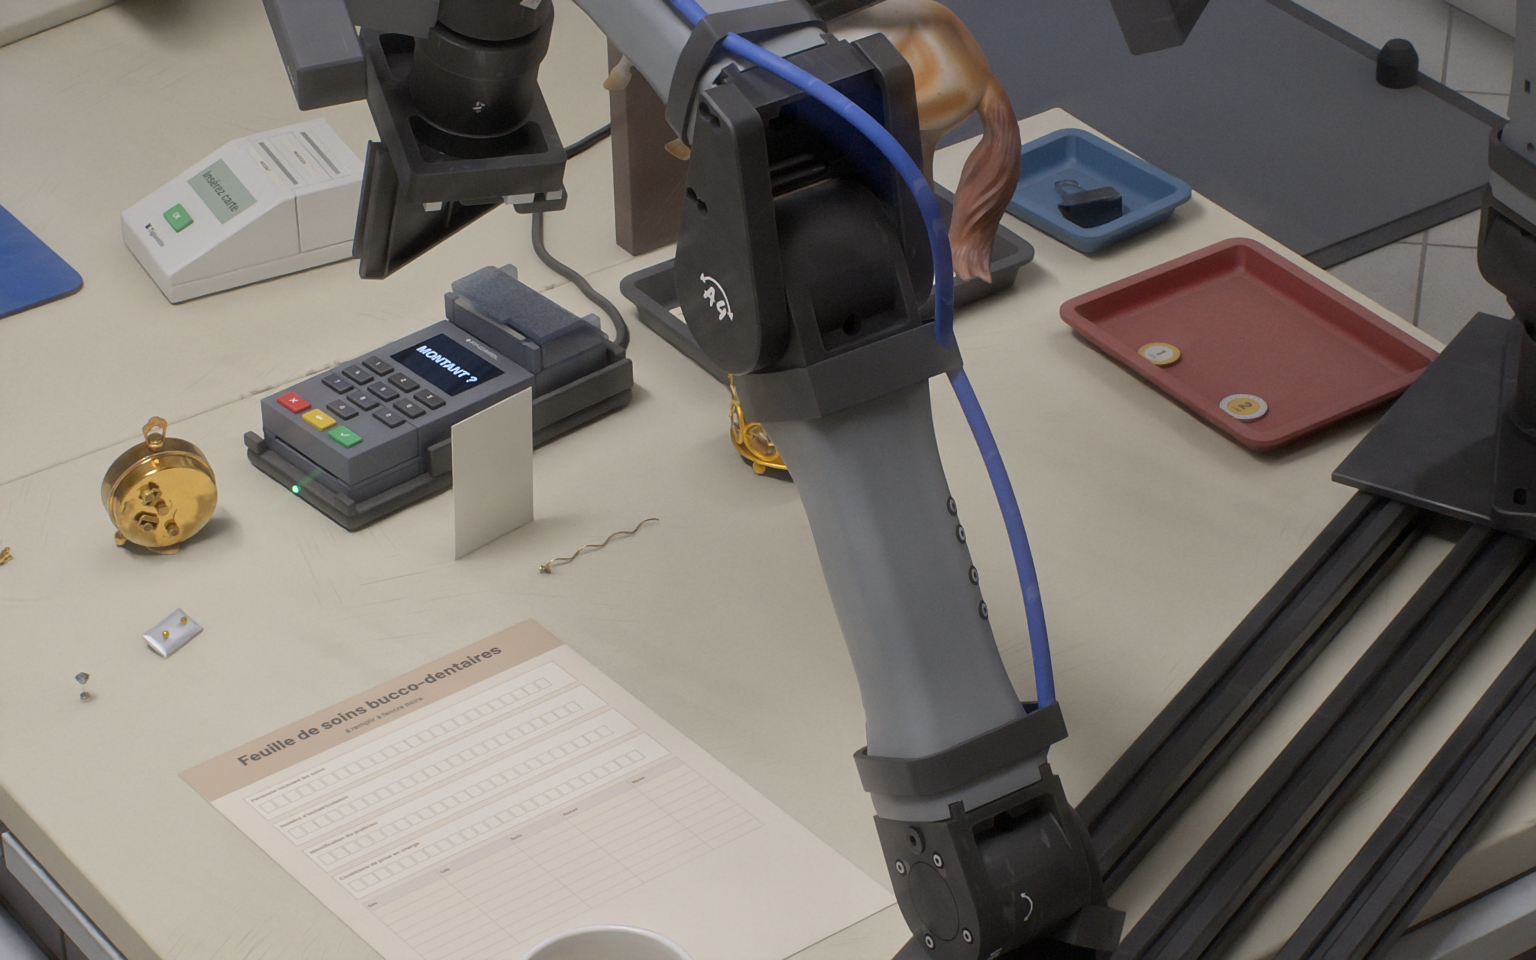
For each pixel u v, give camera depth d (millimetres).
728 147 1701
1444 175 4082
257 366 2447
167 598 2258
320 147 2550
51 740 2157
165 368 2448
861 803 2098
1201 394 2393
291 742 2149
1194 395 2364
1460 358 2353
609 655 2206
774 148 1758
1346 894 1983
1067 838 1791
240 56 2761
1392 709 2107
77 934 2106
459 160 1960
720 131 1703
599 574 2266
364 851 2075
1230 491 2317
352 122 2684
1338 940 1955
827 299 1743
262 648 2218
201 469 2269
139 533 2277
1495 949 2063
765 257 1721
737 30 1722
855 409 1750
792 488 2330
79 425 2400
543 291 2509
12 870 2159
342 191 2516
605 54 2751
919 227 1758
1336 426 2367
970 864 1770
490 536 2291
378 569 2275
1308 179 4082
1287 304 2470
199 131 2679
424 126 1957
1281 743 2130
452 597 2252
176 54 2765
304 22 1863
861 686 1792
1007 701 1784
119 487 2262
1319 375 2407
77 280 2524
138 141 2670
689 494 2327
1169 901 1982
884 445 1759
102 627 2238
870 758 1793
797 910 2030
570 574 2267
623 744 2141
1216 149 4134
